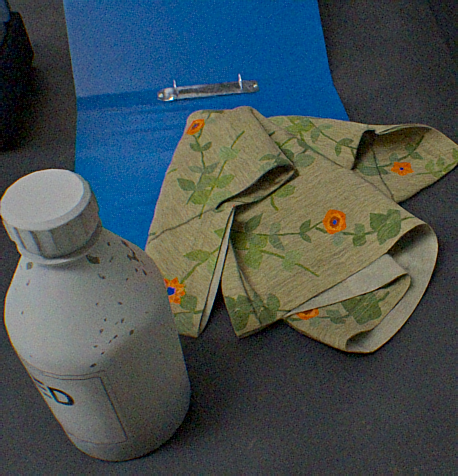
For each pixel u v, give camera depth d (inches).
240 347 15.61
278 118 20.18
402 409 14.87
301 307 16.16
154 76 21.88
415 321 16.53
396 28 26.01
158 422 13.07
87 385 11.03
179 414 13.75
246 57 22.71
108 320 10.51
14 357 14.96
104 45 21.66
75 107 21.12
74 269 10.02
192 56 22.28
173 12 22.36
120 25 21.88
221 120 19.09
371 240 17.61
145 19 22.10
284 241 17.28
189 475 13.48
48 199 9.46
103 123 20.58
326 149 19.73
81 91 21.27
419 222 17.20
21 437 13.73
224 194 17.37
